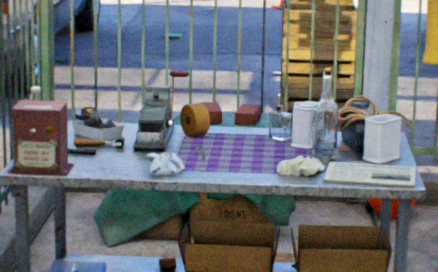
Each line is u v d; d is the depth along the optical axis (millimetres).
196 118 4181
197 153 4006
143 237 5436
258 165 3887
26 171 3731
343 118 4153
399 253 3755
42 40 5922
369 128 3938
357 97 4295
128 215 5377
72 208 5862
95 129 4150
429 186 6046
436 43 5888
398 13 5880
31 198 5584
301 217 5803
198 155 3993
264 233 4122
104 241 5393
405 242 3745
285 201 5373
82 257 4493
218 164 3888
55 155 3712
